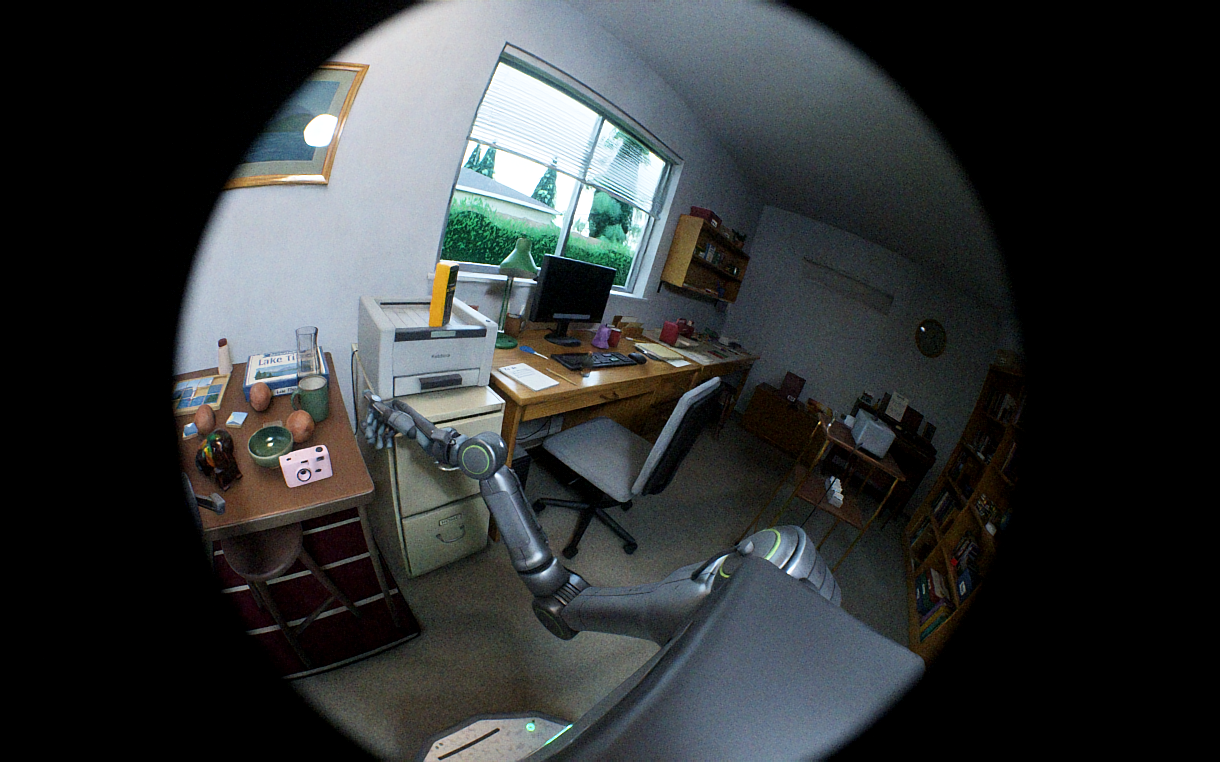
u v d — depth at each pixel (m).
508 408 1.090
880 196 1.560
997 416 1.237
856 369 2.863
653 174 1.859
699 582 0.301
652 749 0.068
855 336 2.826
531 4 0.693
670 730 0.076
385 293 1.068
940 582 1.168
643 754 0.066
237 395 0.549
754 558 0.180
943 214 1.134
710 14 0.673
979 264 1.221
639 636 0.356
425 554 0.994
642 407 1.832
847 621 0.131
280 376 0.642
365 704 0.499
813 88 0.904
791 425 3.032
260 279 0.653
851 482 2.819
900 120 0.703
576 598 0.492
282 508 0.398
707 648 0.115
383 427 0.567
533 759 0.098
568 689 0.819
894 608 1.285
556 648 0.960
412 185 0.933
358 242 0.893
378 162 0.790
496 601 1.069
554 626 0.495
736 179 2.513
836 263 2.826
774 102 1.208
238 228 0.499
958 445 1.706
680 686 0.096
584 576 1.304
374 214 0.886
